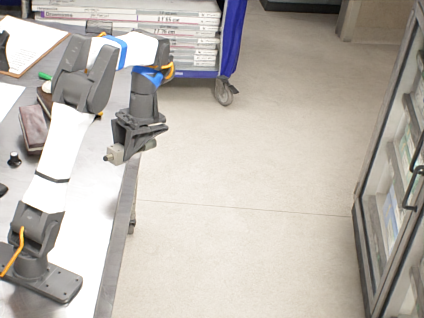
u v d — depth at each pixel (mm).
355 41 4458
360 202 2811
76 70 1267
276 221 2922
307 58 4185
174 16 3350
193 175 3102
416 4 2388
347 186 3189
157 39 1426
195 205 2936
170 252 2688
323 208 3035
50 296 1306
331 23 4650
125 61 1344
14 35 2114
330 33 4519
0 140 1687
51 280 1331
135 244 2698
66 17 3254
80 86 1241
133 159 2430
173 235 2768
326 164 3310
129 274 2566
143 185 2998
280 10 4684
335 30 4505
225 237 2800
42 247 1279
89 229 1477
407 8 4395
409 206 2054
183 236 2771
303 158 3325
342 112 3723
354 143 3491
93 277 1368
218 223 2863
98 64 1241
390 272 2220
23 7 3132
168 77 1537
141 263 2620
